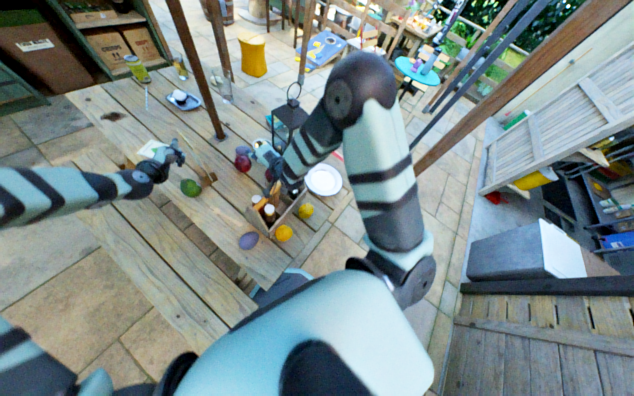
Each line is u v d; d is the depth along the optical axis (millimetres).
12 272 956
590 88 1736
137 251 793
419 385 174
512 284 1197
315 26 3876
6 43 1230
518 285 1161
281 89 2402
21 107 1408
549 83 2941
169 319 707
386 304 206
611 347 697
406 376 176
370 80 170
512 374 904
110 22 1507
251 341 174
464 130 776
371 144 193
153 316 1013
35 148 1307
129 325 971
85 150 1390
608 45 2404
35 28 1287
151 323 996
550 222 2353
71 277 1008
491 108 674
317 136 259
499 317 1168
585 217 2635
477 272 1531
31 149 1295
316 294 214
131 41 1708
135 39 1721
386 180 201
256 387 148
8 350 126
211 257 1236
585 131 1516
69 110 1527
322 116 233
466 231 1908
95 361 875
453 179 2300
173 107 874
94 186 274
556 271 1097
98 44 1551
